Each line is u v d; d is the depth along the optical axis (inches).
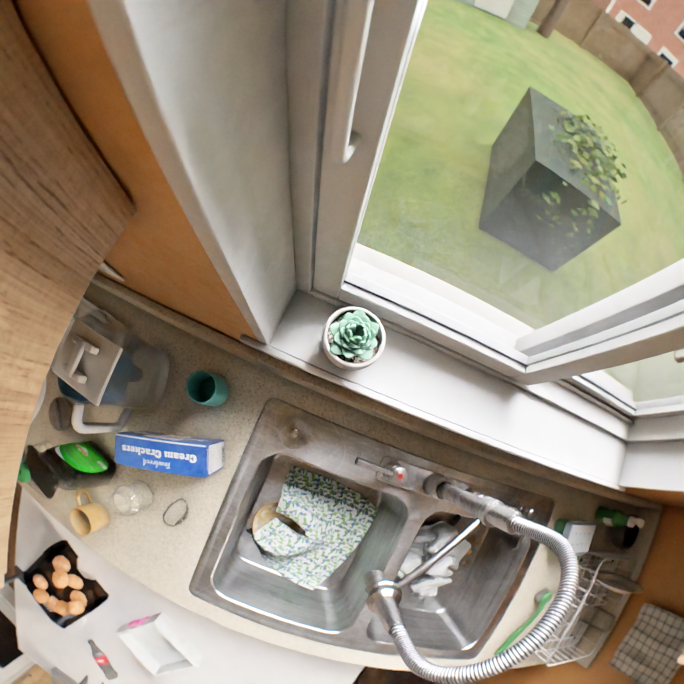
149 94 2.89
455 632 22.26
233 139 5.38
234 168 6.06
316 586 26.55
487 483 23.92
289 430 23.59
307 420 24.21
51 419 21.05
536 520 23.27
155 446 18.17
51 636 17.79
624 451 18.29
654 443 15.42
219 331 21.63
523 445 17.84
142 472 21.83
